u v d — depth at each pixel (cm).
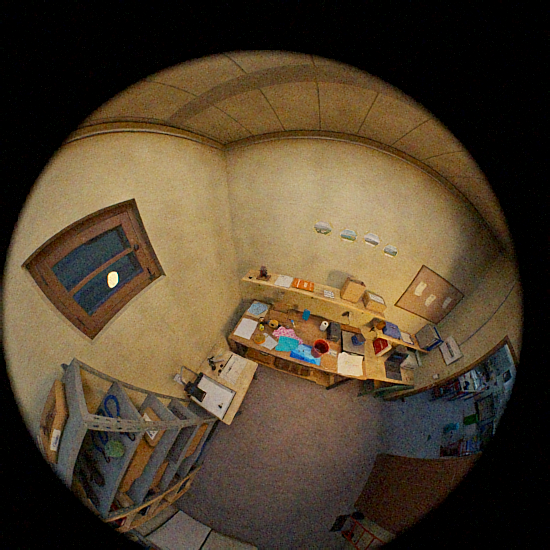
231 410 90.4
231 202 87.0
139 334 52.3
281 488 62.8
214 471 77.5
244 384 108.5
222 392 99.5
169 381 79.4
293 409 142.7
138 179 21.8
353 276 94.8
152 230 43.2
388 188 33.7
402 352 92.0
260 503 46.4
